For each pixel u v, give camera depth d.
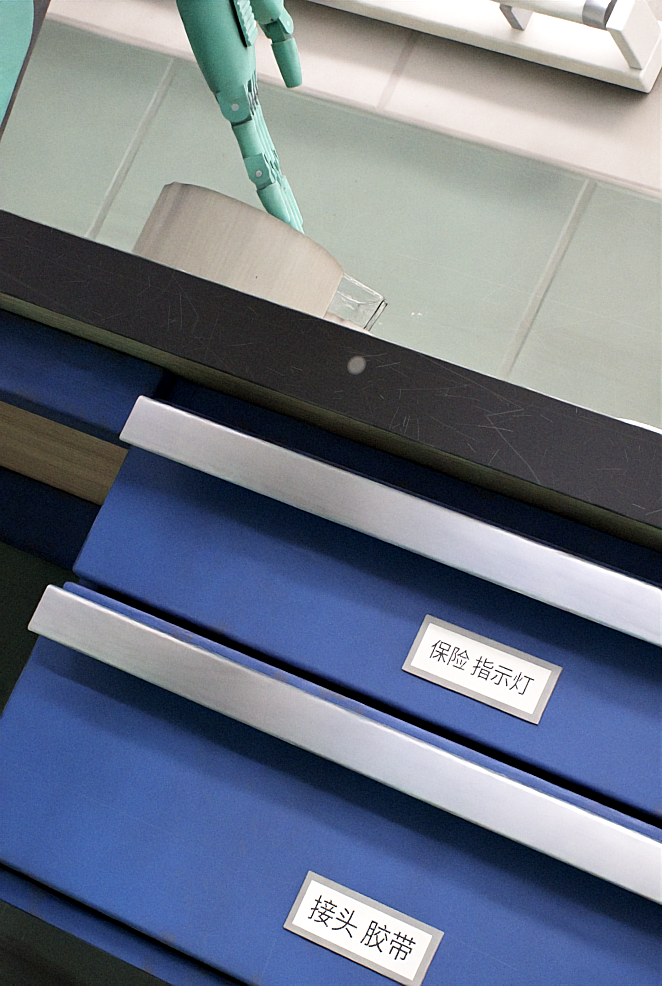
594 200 2.041
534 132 2.081
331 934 1.182
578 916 1.143
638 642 1.173
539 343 2.020
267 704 1.195
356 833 1.196
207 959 1.204
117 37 2.269
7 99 1.033
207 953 1.205
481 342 2.039
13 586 2.132
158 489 1.294
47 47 2.295
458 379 1.207
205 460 1.249
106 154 2.234
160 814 1.237
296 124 2.170
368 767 1.166
